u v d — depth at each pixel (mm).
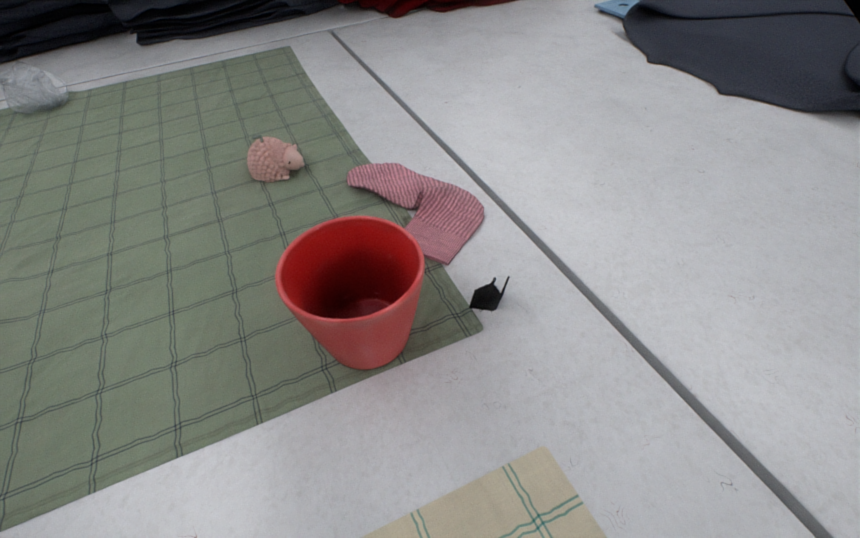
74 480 282
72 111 675
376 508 260
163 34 890
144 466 285
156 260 423
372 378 320
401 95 636
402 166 486
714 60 627
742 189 439
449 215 432
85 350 354
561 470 267
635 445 274
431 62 714
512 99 605
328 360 332
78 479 282
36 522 266
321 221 446
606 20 794
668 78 618
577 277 376
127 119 643
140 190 509
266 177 496
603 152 501
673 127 528
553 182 468
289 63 751
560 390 303
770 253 378
